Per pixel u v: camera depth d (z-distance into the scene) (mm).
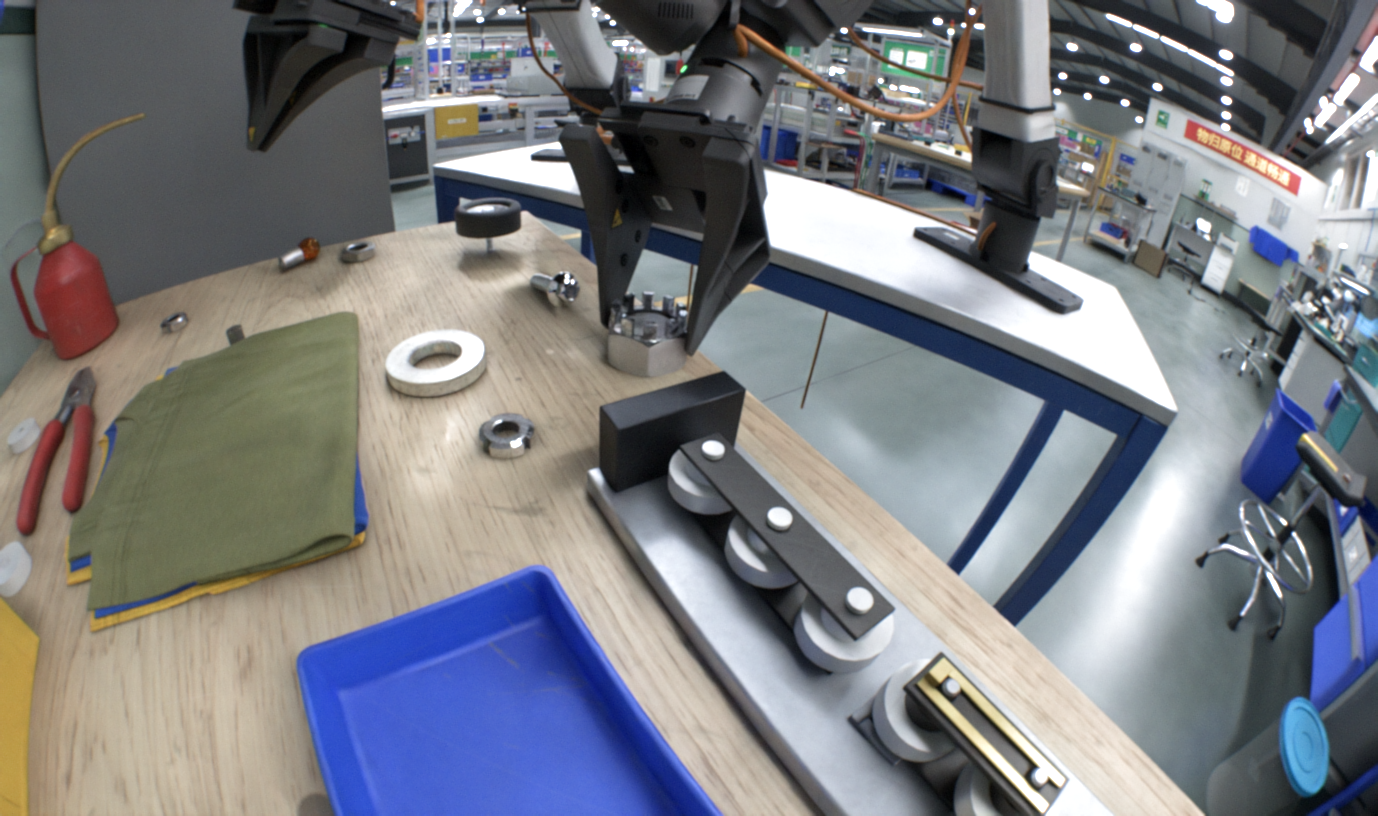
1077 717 123
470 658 147
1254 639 750
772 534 158
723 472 180
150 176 376
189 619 134
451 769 115
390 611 160
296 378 249
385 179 549
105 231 365
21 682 70
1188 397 2023
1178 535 1184
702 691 147
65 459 179
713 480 177
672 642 162
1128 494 1376
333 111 472
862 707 128
